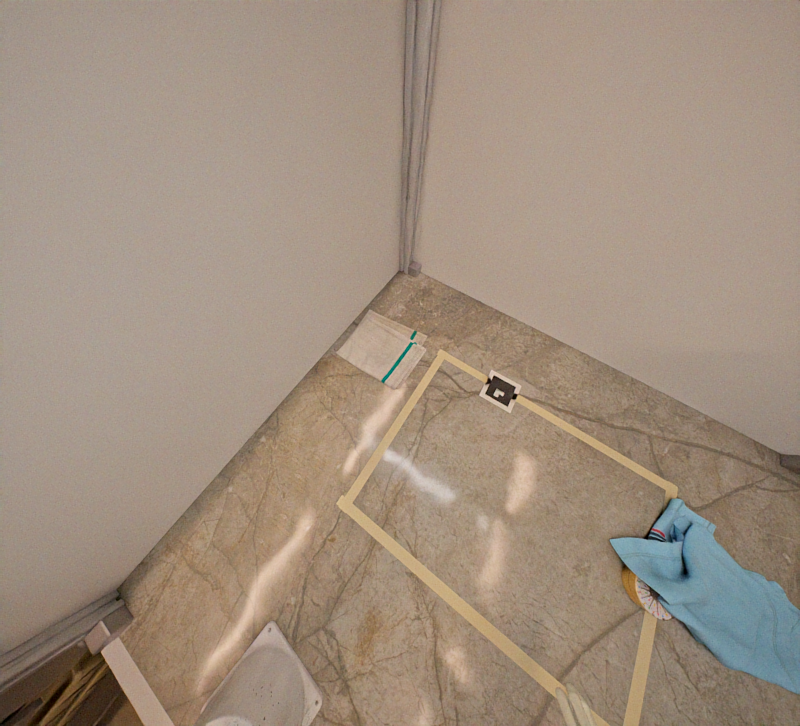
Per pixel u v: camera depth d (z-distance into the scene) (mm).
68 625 236
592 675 248
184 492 296
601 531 303
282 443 358
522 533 304
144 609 277
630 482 327
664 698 239
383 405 381
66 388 140
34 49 79
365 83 195
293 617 272
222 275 184
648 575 261
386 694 245
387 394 389
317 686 247
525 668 251
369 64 189
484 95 220
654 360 343
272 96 146
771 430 319
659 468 334
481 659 255
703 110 158
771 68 133
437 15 191
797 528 299
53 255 108
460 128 253
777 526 301
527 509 315
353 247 316
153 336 166
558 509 315
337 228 268
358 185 258
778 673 236
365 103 207
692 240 216
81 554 213
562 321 388
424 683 248
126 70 97
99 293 129
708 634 233
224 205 158
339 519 314
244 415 316
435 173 310
